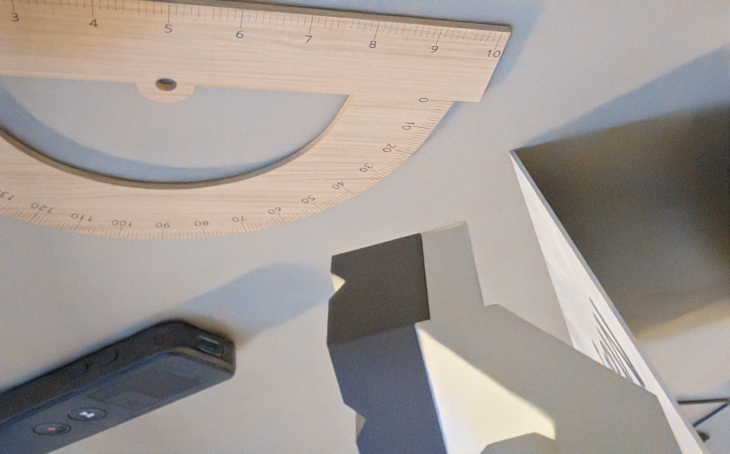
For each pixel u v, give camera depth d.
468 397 0.071
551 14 0.138
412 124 0.151
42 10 0.113
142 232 0.159
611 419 0.060
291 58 0.131
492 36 0.137
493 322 0.073
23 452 0.215
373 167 0.158
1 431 0.202
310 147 0.150
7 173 0.138
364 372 0.076
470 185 0.173
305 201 0.162
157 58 0.125
